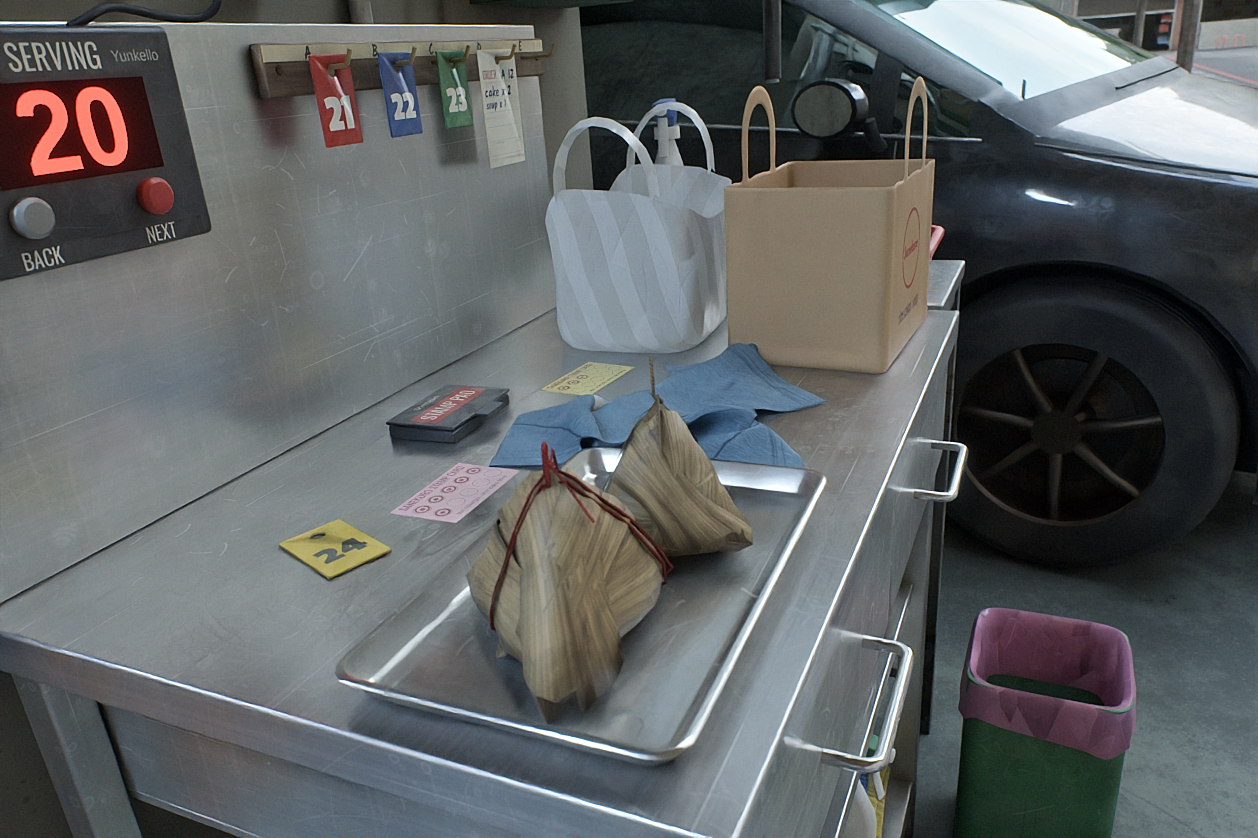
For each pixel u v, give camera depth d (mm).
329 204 800
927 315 1032
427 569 577
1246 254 1612
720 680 426
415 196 905
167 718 499
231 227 707
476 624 514
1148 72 2082
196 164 633
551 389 882
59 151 545
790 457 684
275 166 741
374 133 843
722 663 463
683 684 452
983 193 1810
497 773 405
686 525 547
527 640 434
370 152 841
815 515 608
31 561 589
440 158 936
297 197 765
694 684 451
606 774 400
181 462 686
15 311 565
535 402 853
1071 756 1139
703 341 999
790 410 789
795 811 479
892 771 1264
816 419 765
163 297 658
